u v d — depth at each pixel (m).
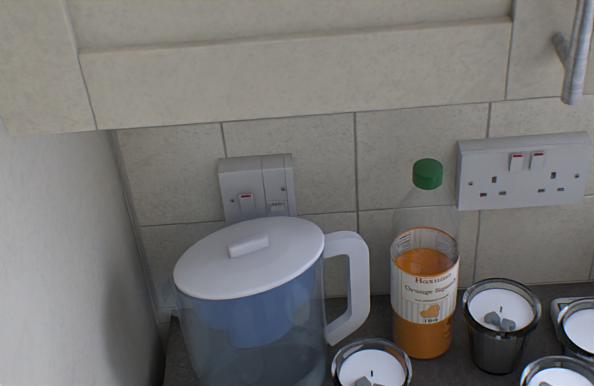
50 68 0.574
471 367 1.099
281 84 0.587
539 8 0.556
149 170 1.048
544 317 1.151
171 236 1.119
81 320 0.844
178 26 0.566
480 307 1.062
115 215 1.014
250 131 1.015
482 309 1.060
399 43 0.569
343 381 0.995
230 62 0.575
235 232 0.966
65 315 0.793
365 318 1.080
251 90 0.589
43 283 0.737
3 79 0.579
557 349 1.112
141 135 1.014
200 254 0.946
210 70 0.578
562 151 1.012
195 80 0.583
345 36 0.565
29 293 0.701
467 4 0.562
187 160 1.040
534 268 1.176
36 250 0.725
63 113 0.597
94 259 0.907
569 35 0.570
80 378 0.829
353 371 1.004
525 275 1.184
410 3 0.560
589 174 1.072
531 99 0.999
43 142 0.764
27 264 0.701
